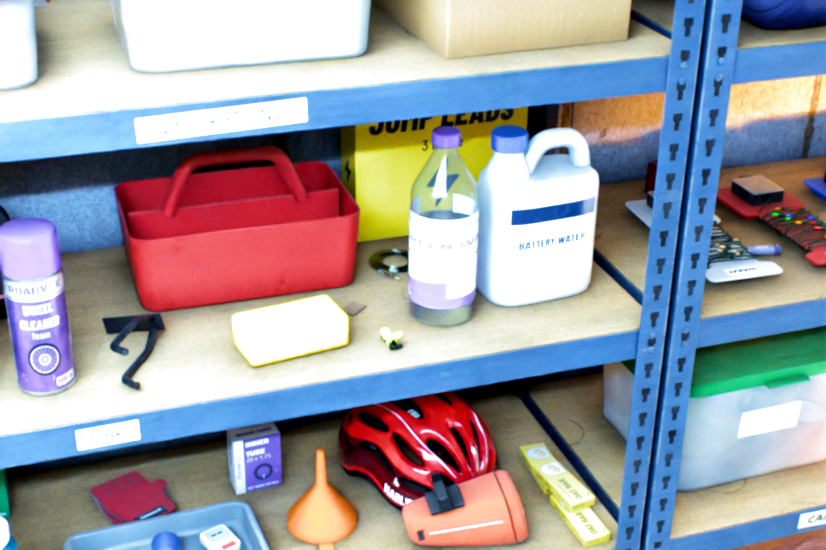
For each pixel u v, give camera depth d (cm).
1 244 137.6
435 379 154.3
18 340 142.6
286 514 184.4
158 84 133.5
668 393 167.4
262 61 140.9
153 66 138.9
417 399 187.0
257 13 138.9
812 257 176.0
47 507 185.2
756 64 149.0
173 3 135.6
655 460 172.4
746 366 182.2
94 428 141.9
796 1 150.1
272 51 144.3
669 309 162.8
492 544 177.5
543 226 161.5
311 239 164.6
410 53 144.2
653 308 160.1
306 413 150.4
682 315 162.2
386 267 175.3
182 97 129.9
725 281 173.2
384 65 140.1
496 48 143.9
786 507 187.1
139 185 174.7
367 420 192.0
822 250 178.0
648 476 175.1
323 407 150.8
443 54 142.8
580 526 180.3
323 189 182.0
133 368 149.8
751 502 188.1
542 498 188.4
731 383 179.1
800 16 151.9
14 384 147.8
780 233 184.0
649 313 160.3
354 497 188.2
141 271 160.2
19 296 139.6
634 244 183.3
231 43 140.5
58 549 176.9
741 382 179.6
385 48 145.8
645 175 206.5
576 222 163.3
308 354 154.1
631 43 148.6
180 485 190.3
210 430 147.1
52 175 174.4
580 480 192.5
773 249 179.8
